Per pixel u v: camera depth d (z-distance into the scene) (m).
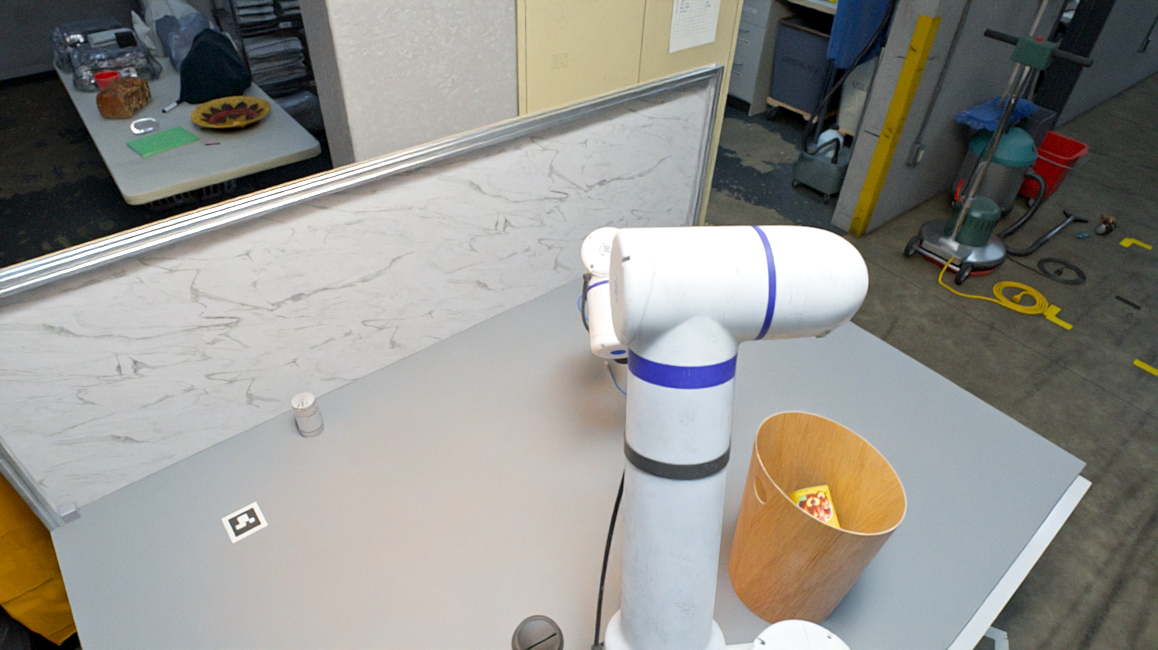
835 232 3.857
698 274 0.645
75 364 1.211
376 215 1.470
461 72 1.666
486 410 1.620
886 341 3.133
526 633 1.089
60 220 3.624
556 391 1.679
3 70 4.976
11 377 1.149
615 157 1.874
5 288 1.052
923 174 3.948
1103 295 3.500
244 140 2.810
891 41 3.236
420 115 1.657
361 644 1.181
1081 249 3.846
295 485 1.431
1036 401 2.868
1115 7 4.651
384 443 1.530
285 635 1.186
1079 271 3.656
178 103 3.060
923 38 3.110
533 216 1.786
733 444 1.572
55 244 3.449
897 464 1.545
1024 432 1.637
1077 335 3.230
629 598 0.810
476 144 1.509
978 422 1.657
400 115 1.623
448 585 1.275
